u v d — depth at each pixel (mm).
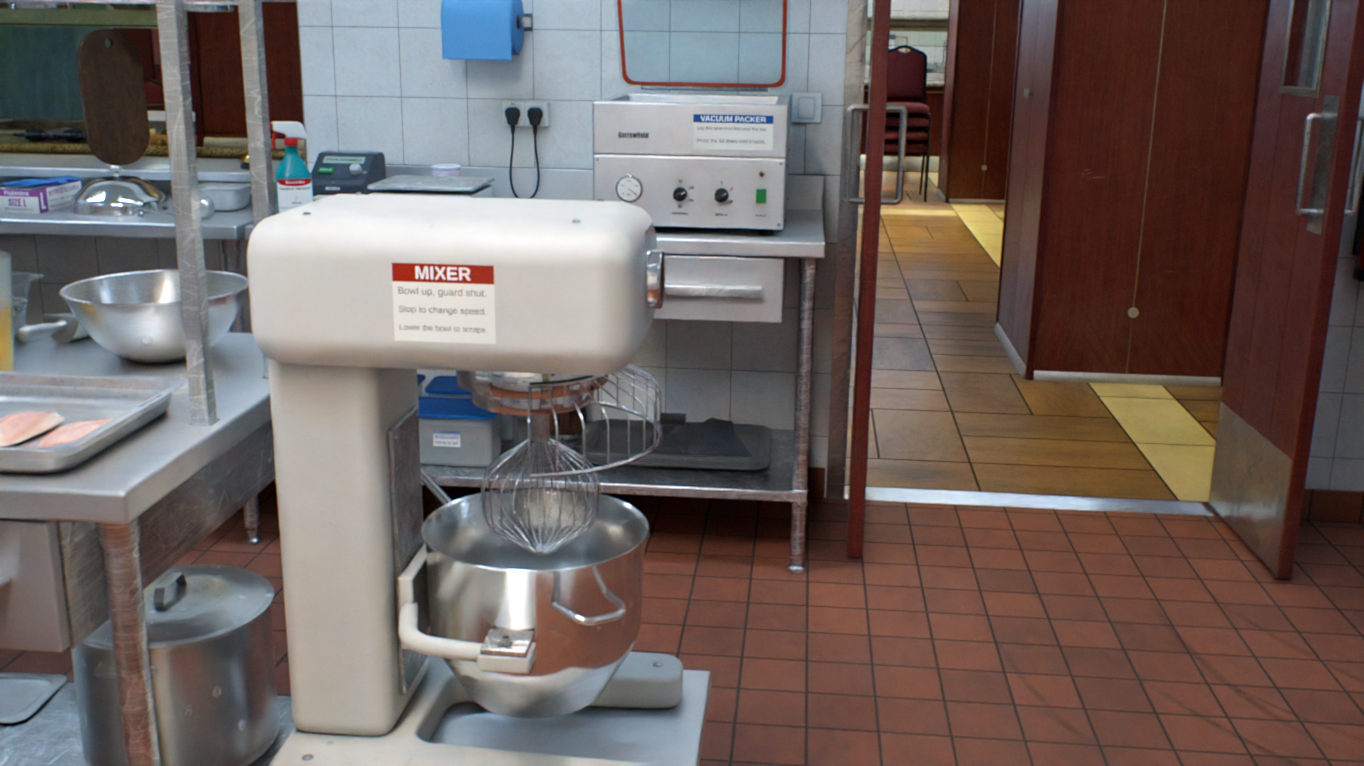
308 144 3970
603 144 3322
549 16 3804
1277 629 3238
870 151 3336
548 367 1667
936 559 3635
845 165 3417
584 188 3898
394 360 1683
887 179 12639
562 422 3818
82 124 6458
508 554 2035
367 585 1803
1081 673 3004
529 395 1690
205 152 5450
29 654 3024
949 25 11274
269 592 2213
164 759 2072
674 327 4006
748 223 3337
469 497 1981
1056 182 5298
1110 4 5106
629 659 2111
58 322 2151
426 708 1953
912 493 4148
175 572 2260
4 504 1509
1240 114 5163
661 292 1744
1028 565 3603
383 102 3915
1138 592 3440
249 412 1822
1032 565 3604
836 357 3975
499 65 3854
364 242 1644
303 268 1653
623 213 1760
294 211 1707
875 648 3111
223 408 1817
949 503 4066
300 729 1881
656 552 3657
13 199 3564
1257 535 3658
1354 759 2664
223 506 1982
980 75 10716
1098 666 3038
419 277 1641
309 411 1745
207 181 4030
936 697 2887
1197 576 3546
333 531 1787
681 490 3508
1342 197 3254
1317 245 3324
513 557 2040
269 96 5402
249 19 1837
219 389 1909
